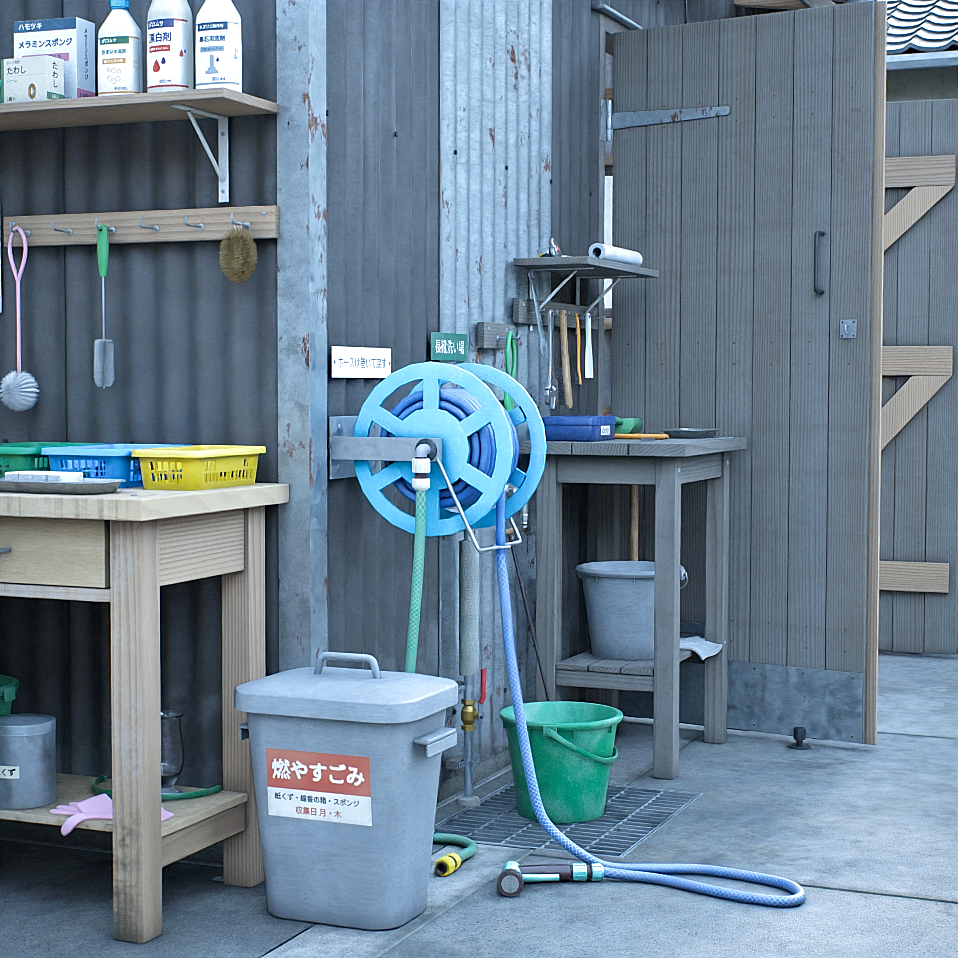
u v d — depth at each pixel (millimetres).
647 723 4864
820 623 4554
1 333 3557
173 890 3254
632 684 4205
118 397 3472
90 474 3318
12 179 3534
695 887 3236
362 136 3479
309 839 3034
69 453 3151
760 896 3164
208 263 3370
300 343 3287
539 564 4274
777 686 4628
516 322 4225
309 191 3265
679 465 4161
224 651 3265
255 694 3024
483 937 2981
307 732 3009
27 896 3214
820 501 4540
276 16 3273
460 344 3935
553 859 3471
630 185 4809
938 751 4501
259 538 3268
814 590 4560
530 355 4382
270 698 3011
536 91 4358
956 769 4291
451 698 3093
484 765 4184
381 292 3603
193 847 3098
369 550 3569
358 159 3467
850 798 3988
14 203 3537
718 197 4664
